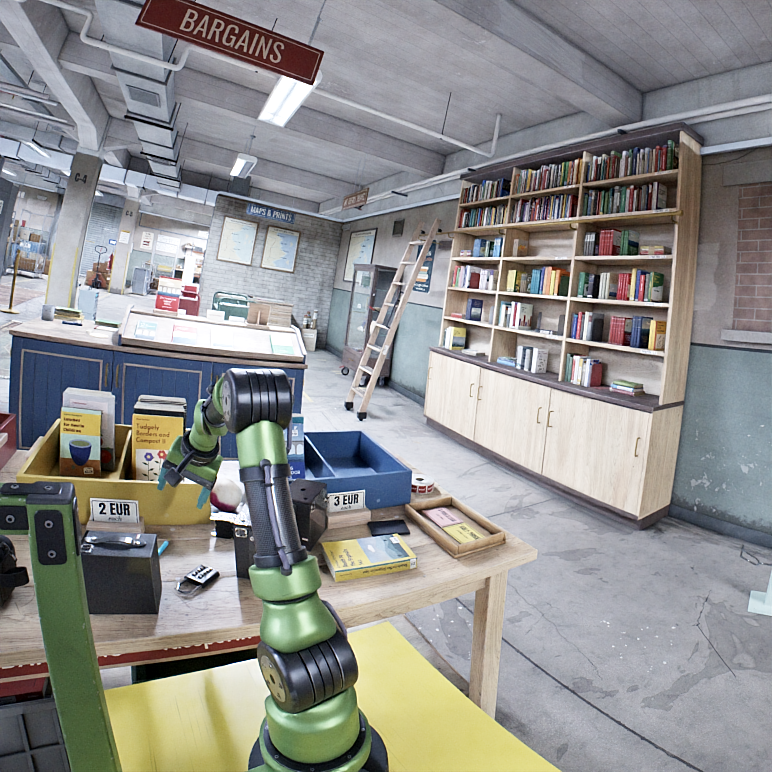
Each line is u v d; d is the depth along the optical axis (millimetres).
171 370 1944
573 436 2977
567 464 2958
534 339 3982
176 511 682
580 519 2599
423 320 5448
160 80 2547
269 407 404
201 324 2296
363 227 7602
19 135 3858
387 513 1043
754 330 2650
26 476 458
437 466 3221
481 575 851
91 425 712
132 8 1654
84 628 150
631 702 1052
